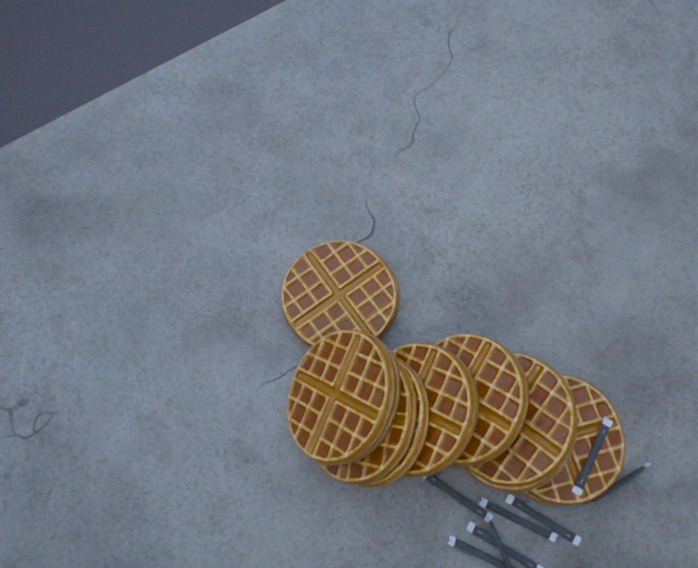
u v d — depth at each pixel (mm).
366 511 800
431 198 961
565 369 868
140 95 1022
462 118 1013
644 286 913
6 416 838
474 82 1038
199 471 816
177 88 1028
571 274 918
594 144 998
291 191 963
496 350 763
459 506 804
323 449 729
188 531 790
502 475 740
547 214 953
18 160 977
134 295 900
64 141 990
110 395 849
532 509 797
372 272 879
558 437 724
